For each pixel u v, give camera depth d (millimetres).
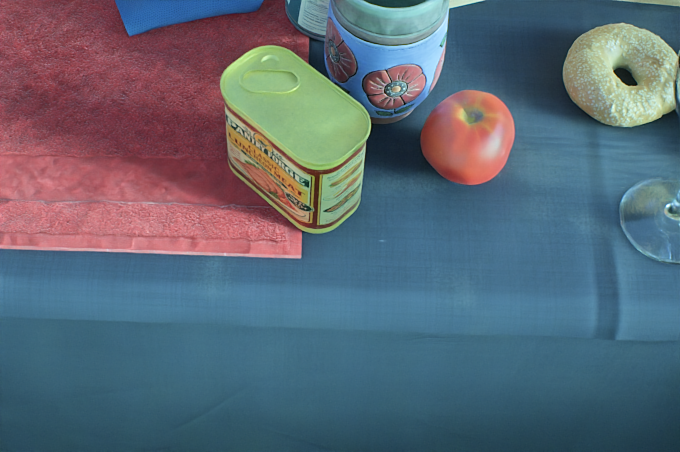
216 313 768
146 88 852
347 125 733
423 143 788
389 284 769
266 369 847
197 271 773
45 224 788
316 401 890
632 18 903
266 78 754
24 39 880
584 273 775
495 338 795
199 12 878
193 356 835
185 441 970
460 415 901
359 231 792
